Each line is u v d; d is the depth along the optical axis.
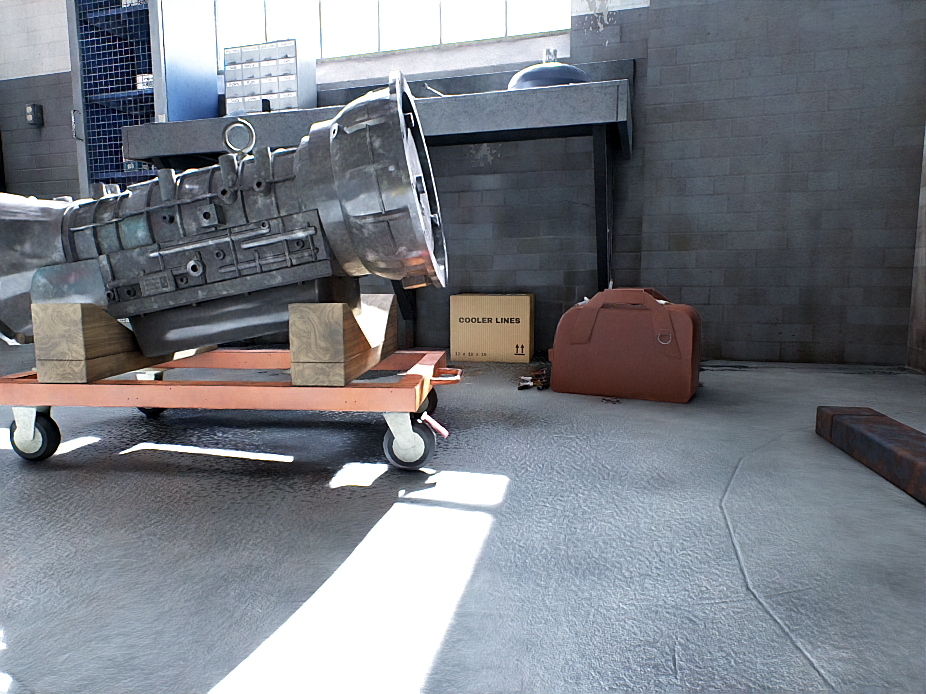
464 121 1.949
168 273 1.073
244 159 1.123
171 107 2.646
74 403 1.024
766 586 0.647
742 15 2.165
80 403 1.023
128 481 0.985
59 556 0.723
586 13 2.409
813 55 2.116
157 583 0.659
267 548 0.742
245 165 1.113
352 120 1.022
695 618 0.587
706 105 2.232
